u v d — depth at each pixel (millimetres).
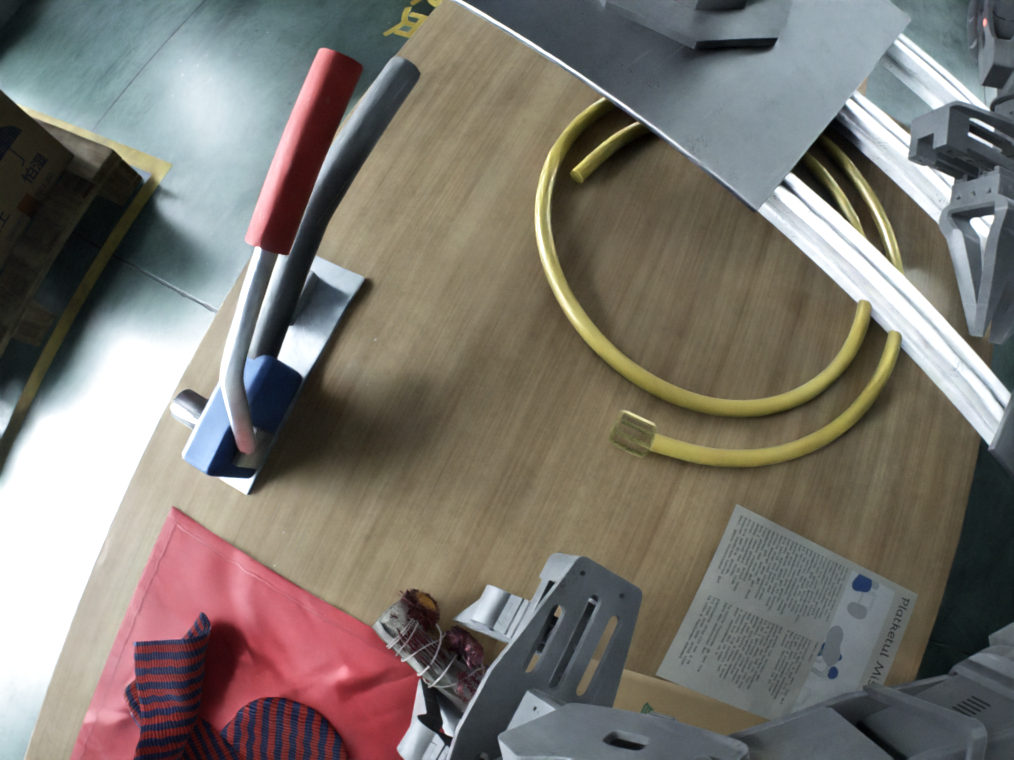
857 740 100
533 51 412
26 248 1006
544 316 354
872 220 382
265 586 307
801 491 329
